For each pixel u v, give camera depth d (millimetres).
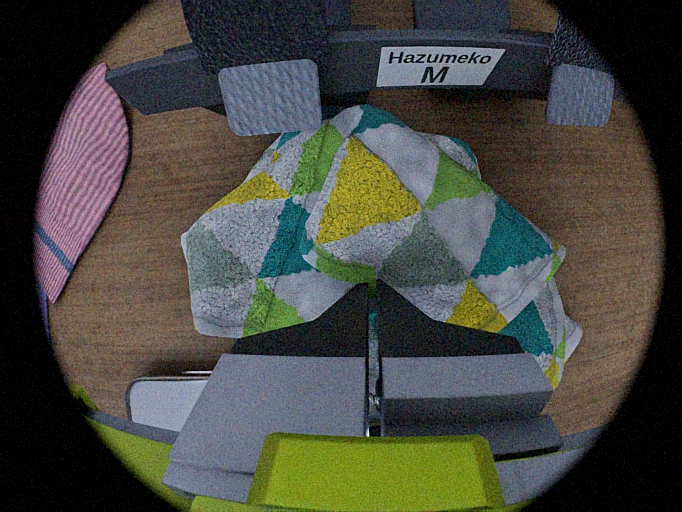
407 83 94
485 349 69
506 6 159
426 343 72
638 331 142
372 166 103
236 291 124
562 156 158
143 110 93
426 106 161
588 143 160
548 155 158
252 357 68
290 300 131
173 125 159
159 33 170
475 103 162
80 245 143
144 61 73
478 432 56
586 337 142
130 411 124
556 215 152
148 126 159
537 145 159
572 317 144
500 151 158
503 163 156
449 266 120
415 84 95
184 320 142
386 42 76
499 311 121
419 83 94
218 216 125
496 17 160
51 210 142
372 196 104
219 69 76
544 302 131
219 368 65
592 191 155
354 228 109
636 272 148
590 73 80
